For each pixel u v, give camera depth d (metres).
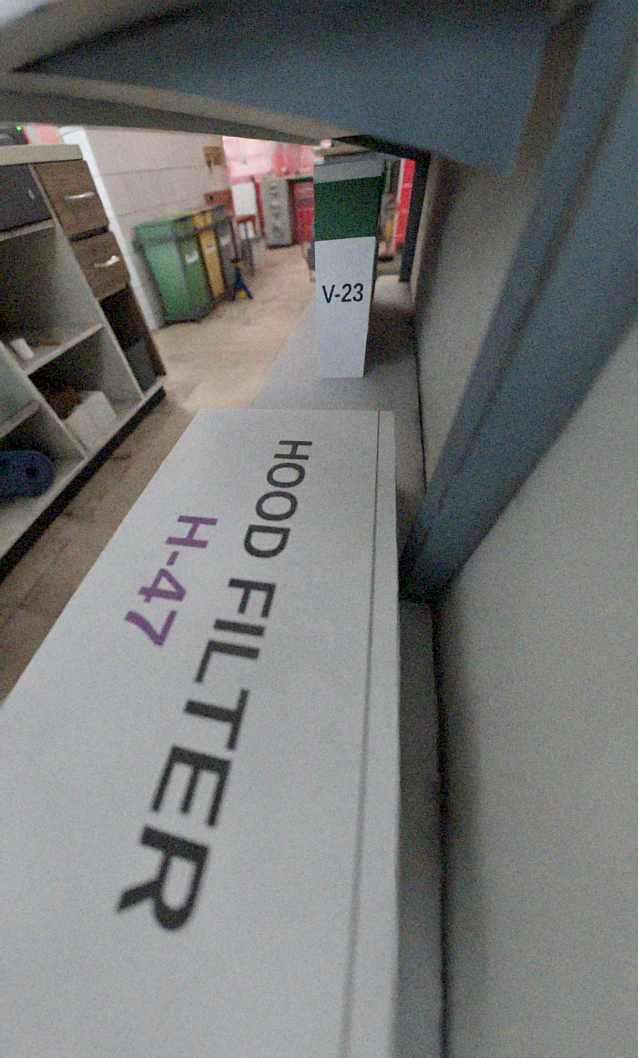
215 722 0.155
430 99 0.106
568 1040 0.071
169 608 0.199
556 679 0.110
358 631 0.178
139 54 0.109
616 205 0.072
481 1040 0.106
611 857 0.076
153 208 2.253
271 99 0.114
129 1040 0.091
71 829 0.132
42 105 0.155
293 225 4.331
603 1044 0.062
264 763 0.143
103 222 1.106
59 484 1.128
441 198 0.491
